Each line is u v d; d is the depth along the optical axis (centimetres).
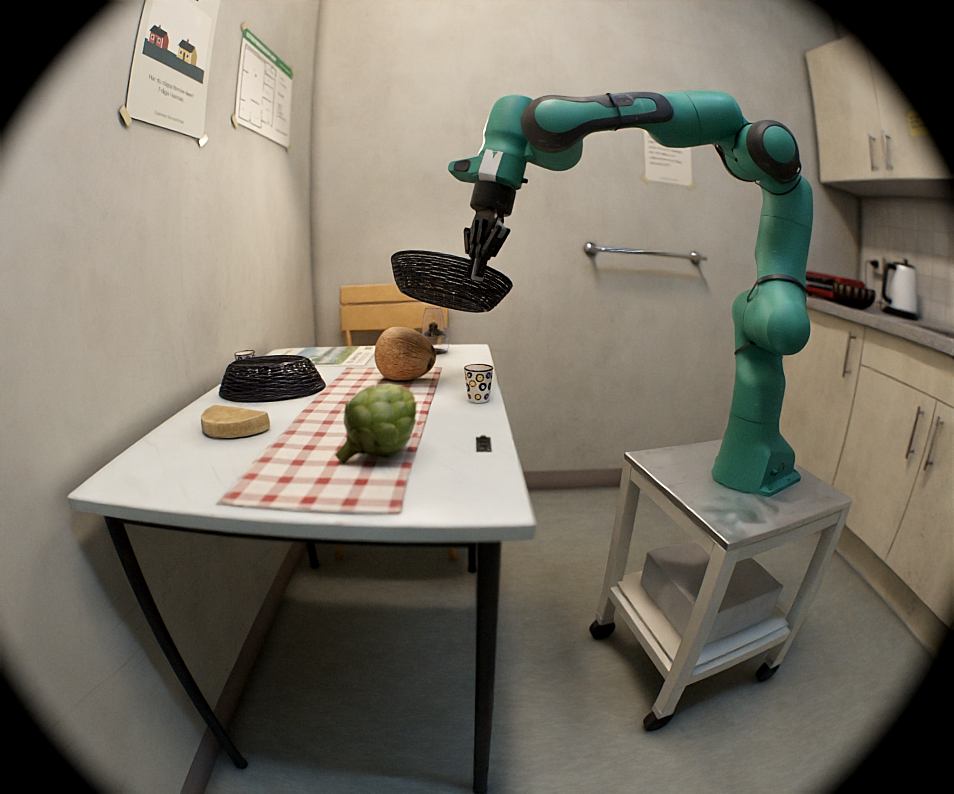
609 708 94.9
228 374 88.4
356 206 166.4
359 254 172.3
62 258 47.2
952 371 80.7
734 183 161.8
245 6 82.3
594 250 165.4
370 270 174.4
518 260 173.9
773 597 87.0
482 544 52.8
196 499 50.6
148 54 53.4
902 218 131.7
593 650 114.8
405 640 120.7
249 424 69.0
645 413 193.6
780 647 87.8
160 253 74.0
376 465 60.4
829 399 144.7
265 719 89.2
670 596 95.4
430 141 158.9
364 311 170.6
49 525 45.0
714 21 136.2
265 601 120.9
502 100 72.8
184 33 61.6
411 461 61.9
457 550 162.8
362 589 141.4
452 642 120.3
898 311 125.5
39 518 43.1
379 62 147.4
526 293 177.8
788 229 67.5
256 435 70.2
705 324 181.4
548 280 176.3
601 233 170.4
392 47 145.3
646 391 190.5
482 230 78.4
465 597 138.9
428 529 48.1
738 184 161.9
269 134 117.1
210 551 93.5
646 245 171.5
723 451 87.7
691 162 159.9
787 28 132.4
